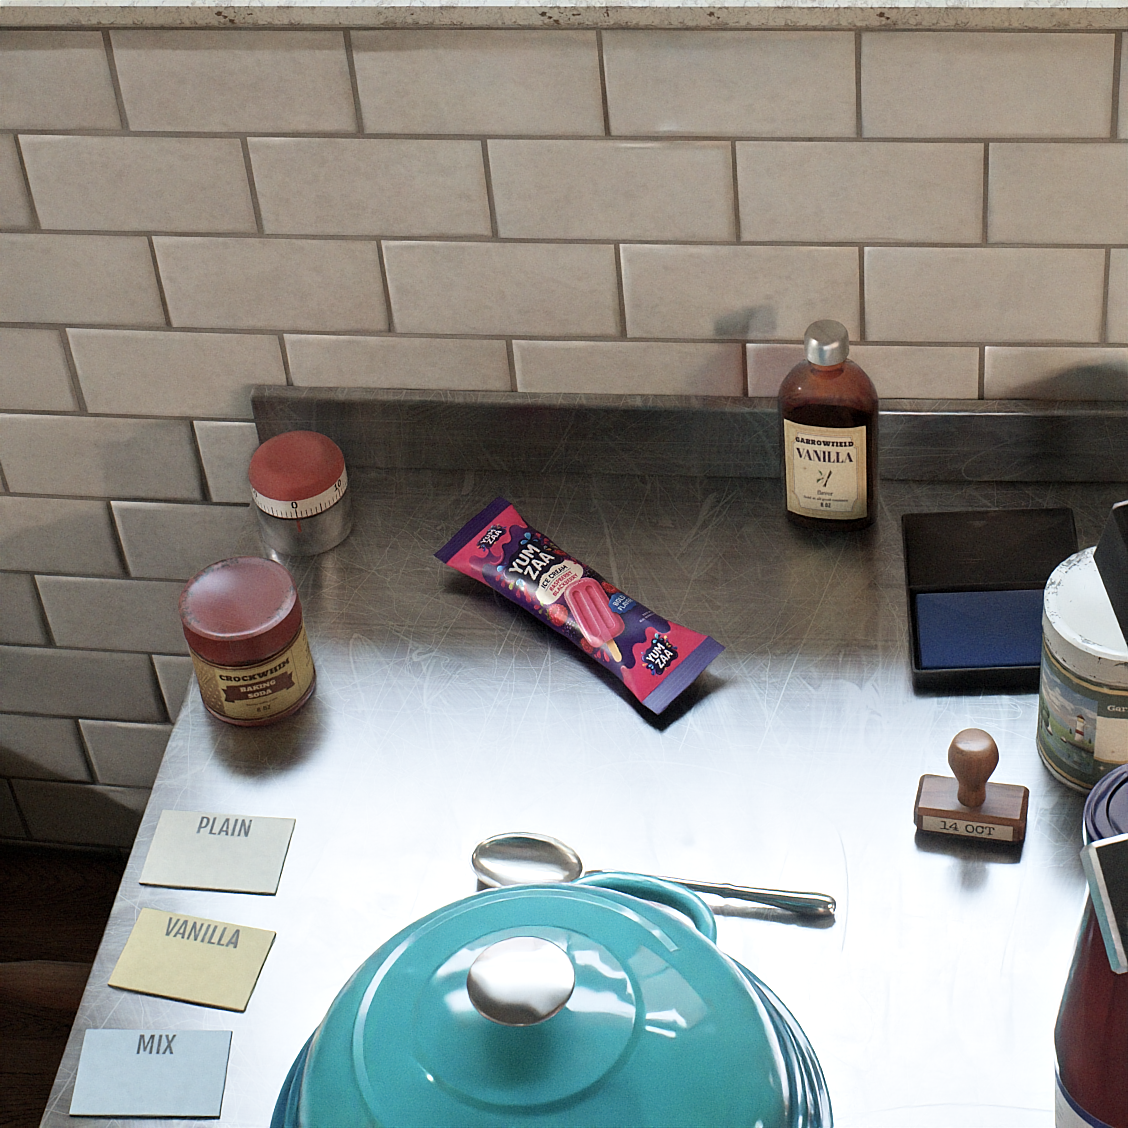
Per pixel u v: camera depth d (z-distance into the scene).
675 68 1.382
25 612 1.681
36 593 1.671
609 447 1.523
